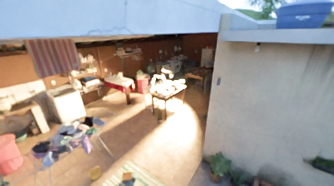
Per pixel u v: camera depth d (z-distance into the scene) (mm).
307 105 1561
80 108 4130
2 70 3144
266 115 1847
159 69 7418
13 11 380
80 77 4542
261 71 1713
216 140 2467
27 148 3164
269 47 1589
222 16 1765
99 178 2497
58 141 2009
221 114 2236
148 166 2706
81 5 507
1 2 360
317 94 1481
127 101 4938
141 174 2549
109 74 5385
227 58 1898
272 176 2078
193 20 1217
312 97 1513
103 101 5259
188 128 3746
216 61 2000
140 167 2685
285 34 1271
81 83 4611
